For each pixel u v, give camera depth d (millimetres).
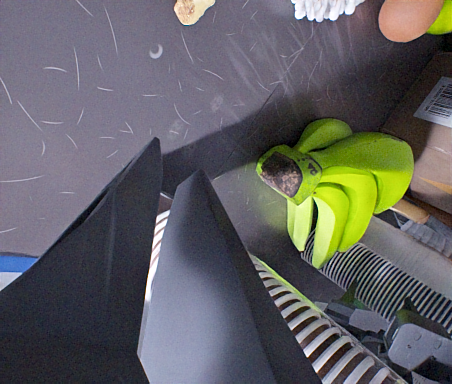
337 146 369
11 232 226
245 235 439
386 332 345
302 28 324
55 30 189
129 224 51
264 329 59
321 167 364
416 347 318
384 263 532
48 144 214
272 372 53
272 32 300
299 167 361
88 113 222
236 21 267
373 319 3537
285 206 478
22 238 233
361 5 371
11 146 201
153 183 65
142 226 53
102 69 215
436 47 568
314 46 349
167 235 86
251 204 413
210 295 68
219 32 261
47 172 222
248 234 443
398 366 345
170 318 74
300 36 327
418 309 475
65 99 208
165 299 77
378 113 542
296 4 300
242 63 293
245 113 326
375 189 417
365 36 406
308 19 324
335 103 434
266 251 505
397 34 384
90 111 222
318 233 469
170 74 249
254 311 61
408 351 321
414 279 507
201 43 255
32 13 180
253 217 431
